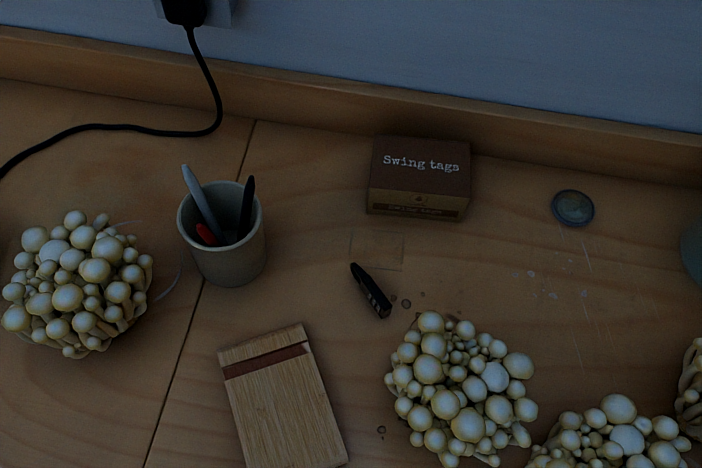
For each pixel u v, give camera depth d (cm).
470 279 58.5
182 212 50.9
